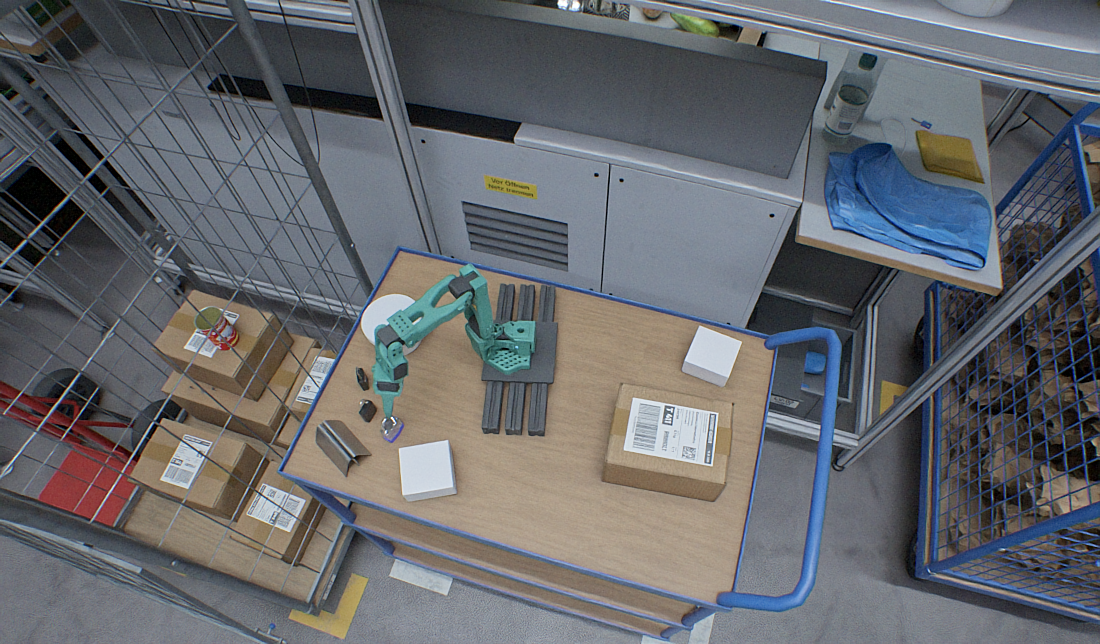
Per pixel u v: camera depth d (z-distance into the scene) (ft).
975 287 3.935
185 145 5.514
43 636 5.733
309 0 3.386
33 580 5.988
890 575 6.170
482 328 3.327
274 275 7.390
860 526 6.421
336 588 6.052
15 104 5.730
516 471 3.584
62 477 6.513
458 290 3.048
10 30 4.582
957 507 5.113
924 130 4.557
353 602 5.989
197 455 5.409
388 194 5.380
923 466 5.887
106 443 5.871
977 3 2.669
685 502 3.508
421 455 3.461
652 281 5.440
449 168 4.873
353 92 4.633
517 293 4.176
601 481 3.562
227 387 5.438
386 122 4.015
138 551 3.041
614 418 3.382
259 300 7.717
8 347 7.344
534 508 3.482
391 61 3.653
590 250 5.308
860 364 6.670
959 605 6.015
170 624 5.821
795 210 4.233
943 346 6.195
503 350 3.759
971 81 4.952
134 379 7.147
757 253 4.737
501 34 3.848
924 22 2.526
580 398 3.811
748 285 5.104
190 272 5.660
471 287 3.063
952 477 5.326
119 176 8.826
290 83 4.710
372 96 4.623
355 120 4.653
